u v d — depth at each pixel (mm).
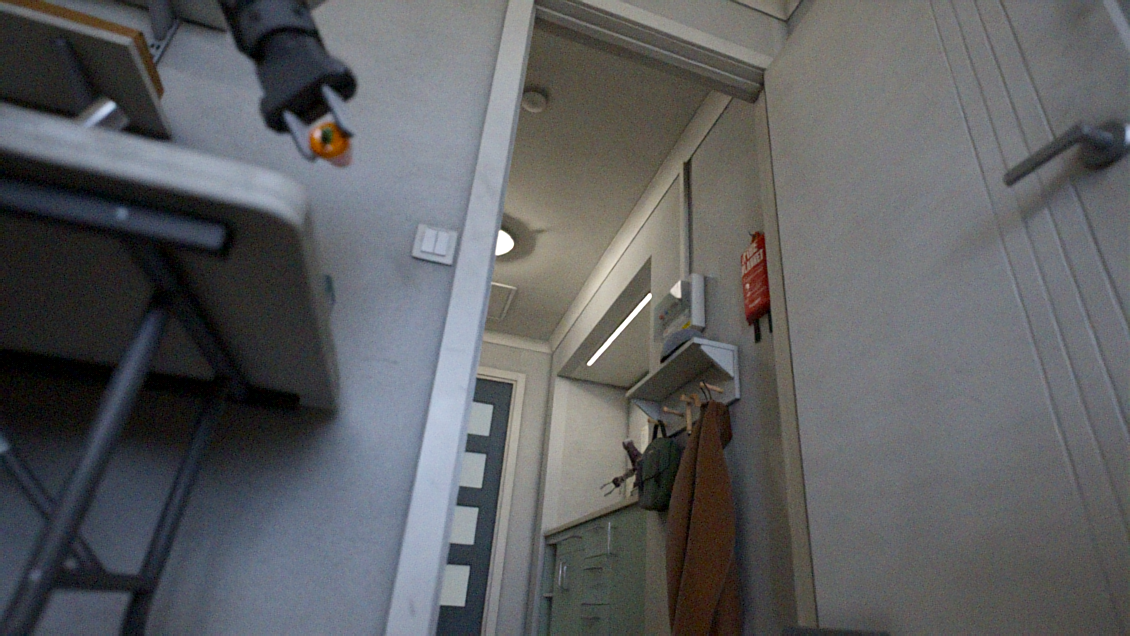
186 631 858
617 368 4426
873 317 1209
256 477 968
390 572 977
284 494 972
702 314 2251
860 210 1314
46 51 975
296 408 964
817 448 1296
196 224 509
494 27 1587
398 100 1380
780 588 1518
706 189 2488
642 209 3181
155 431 947
